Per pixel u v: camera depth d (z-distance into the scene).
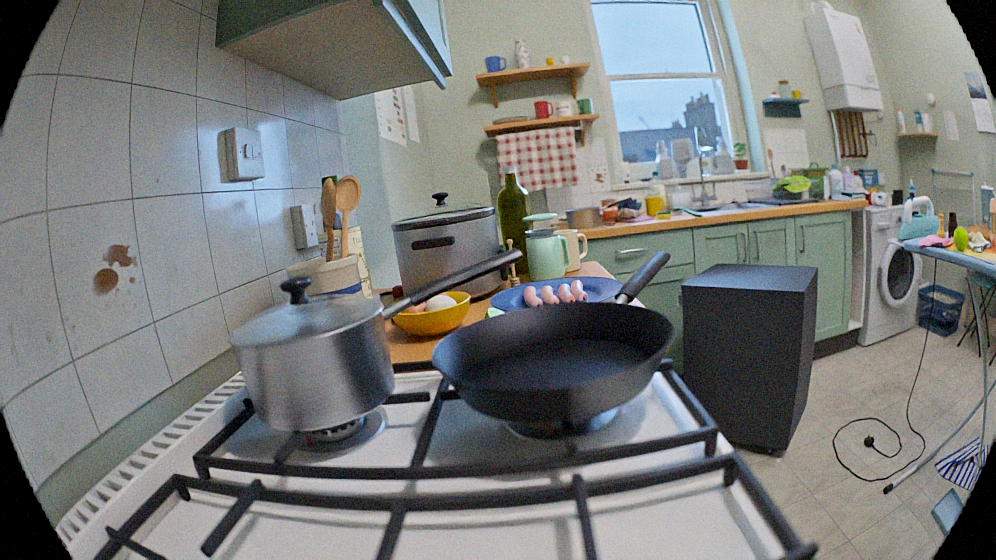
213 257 0.541
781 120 2.331
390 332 0.766
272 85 0.731
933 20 1.188
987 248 0.588
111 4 0.255
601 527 0.264
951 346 1.497
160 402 0.386
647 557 0.224
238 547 0.247
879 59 2.158
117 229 0.345
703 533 0.232
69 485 0.185
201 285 0.505
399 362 0.610
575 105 2.380
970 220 1.525
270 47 0.616
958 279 1.743
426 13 0.747
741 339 1.440
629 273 1.941
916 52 1.648
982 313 1.298
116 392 0.309
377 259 1.333
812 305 1.400
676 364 2.010
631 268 1.933
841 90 2.039
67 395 0.229
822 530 0.910
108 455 0.270
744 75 2.332
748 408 1.452
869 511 0.862
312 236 0.834
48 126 0.207
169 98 0.431
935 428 1.010
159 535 0.233
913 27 1.532
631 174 2.608
